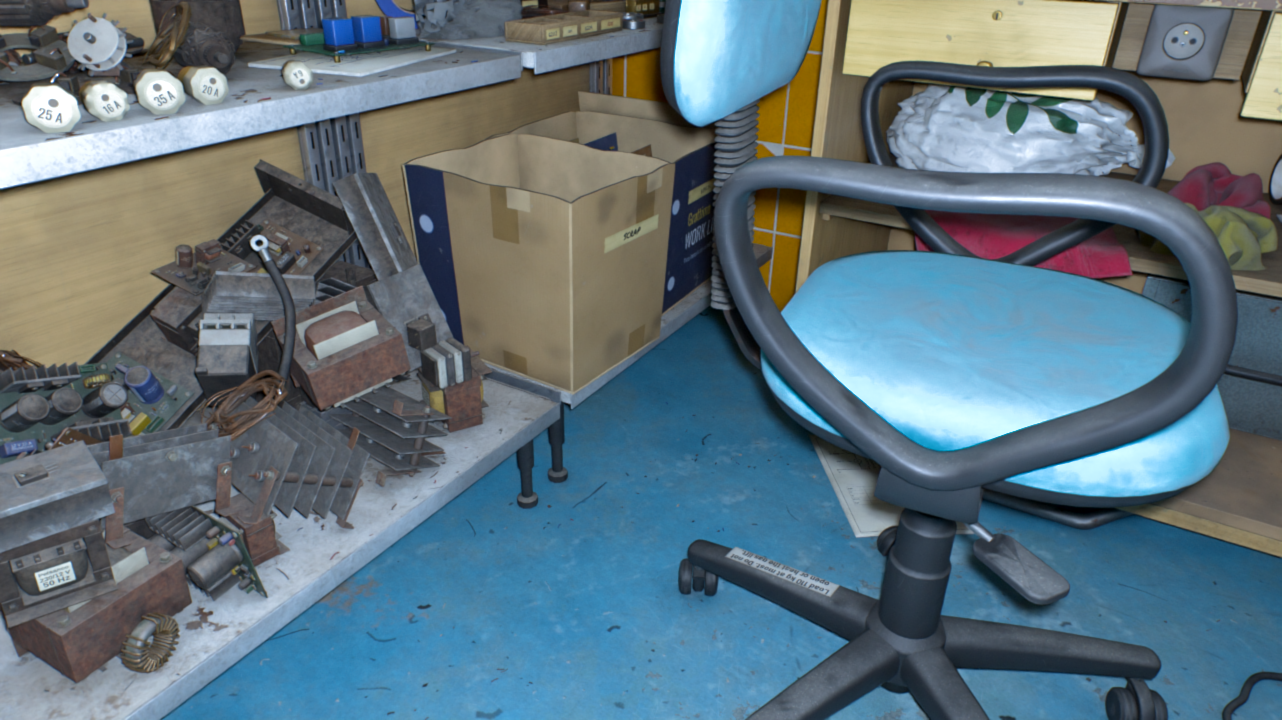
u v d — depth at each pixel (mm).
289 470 978
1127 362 761
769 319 638
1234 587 1269
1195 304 509
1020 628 1018
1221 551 1341
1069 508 1430
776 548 1321
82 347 1126
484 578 1247
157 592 857
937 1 1151
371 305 1123
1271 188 1419
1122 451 641
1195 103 1468
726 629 1169
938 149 1408
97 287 1123
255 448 971
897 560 954
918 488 657
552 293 1278
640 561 1287
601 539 1330
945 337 812
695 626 1173
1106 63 1109
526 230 1255
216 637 884
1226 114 1452
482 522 1360
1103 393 709
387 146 1490
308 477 974
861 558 1305
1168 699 1083
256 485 967
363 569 1258
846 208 1343
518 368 1390
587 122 1852
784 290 2066
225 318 1054
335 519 1057
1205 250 486
